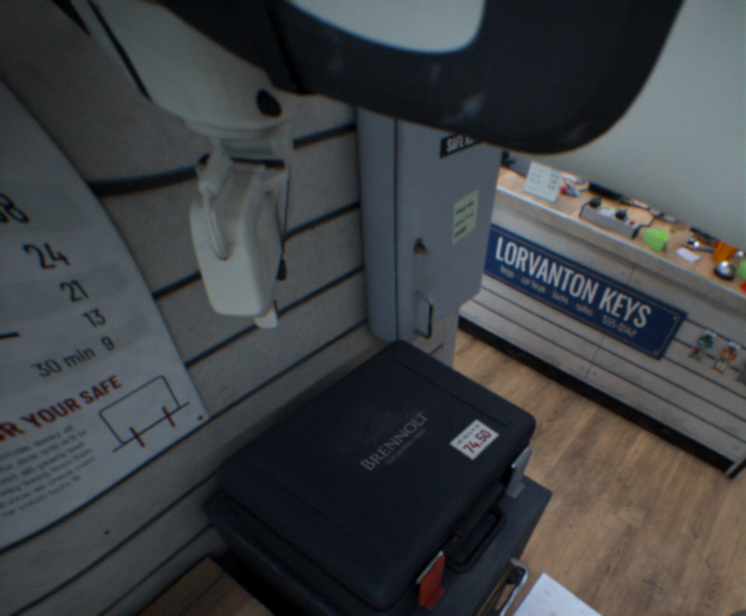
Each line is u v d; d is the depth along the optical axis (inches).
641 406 88.30
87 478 20.15
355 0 4.12
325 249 25.24
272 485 20.47
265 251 12.37
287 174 12.82
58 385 17.23
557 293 82.97
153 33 9.60
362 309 30.73
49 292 15.68
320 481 20.90
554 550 72.70
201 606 28.20
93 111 14.95
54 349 16.55
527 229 78.83
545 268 81.22
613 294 76.99
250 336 24.16
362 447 22.37
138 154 15.90
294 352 27.55
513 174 80.13
